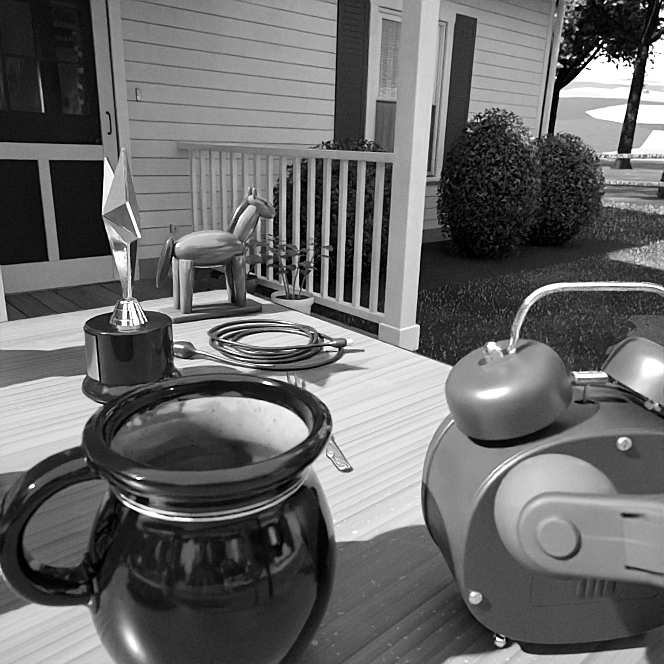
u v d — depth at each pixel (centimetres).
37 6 336.9
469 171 499.2
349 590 28.7
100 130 375.0
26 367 54.4
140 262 410.0
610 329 333.4
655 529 16.5
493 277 454.9
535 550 17.8
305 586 21.1
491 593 23.7
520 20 620.4
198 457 26.9
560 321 345.7
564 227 581.1
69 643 25.3
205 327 67.5
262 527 20.2
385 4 495.6
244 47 423.8
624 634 25.4
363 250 406.5
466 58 578.2
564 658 25.4
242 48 423.0
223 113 425.0
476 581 23.4
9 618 26.6
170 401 25.2
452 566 24.3
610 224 794.7
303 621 21.3
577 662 25.2
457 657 25.2
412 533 33.0
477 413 22.6
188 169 417.5
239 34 419.1
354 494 36.4
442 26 550.3
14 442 41.3
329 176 307.4
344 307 312.0
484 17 582.9
